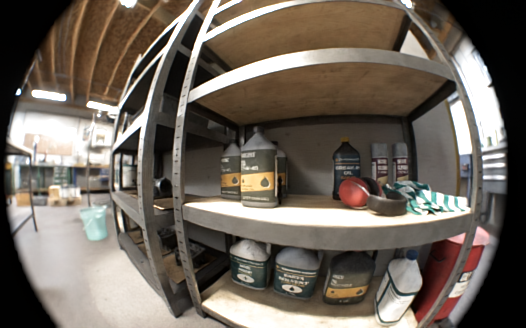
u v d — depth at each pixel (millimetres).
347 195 307
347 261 354
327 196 529
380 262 431
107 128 2978
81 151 2140
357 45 352
